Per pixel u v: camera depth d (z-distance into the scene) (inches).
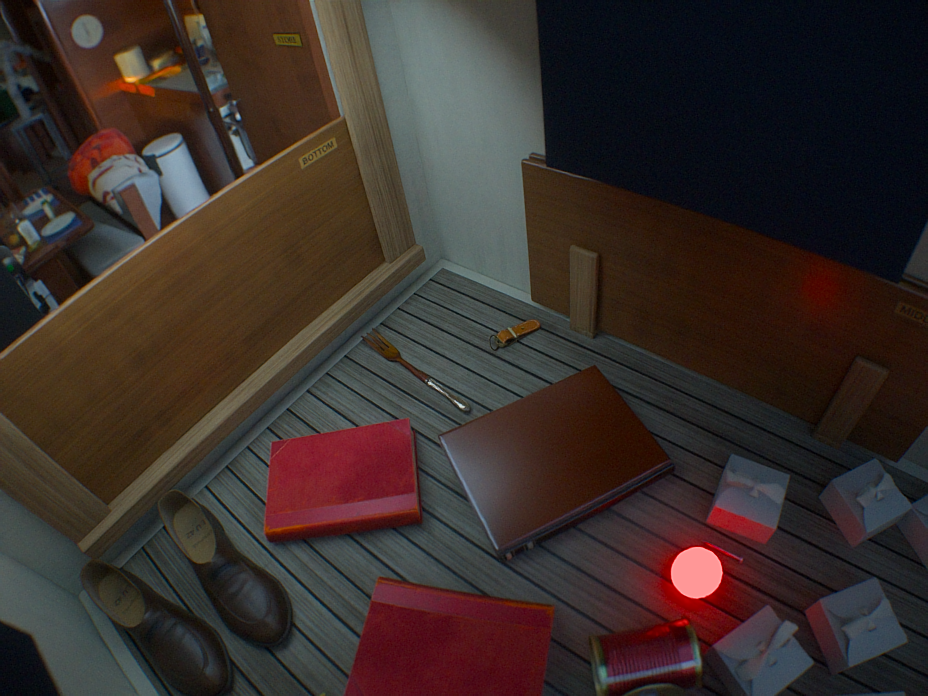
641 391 35.01
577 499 29.23
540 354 38.32
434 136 38.08
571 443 31.75
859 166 17.60
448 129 36.75
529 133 32.63
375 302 40.08
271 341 35.24
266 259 32.40
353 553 29.78
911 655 21.03
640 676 20.76
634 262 32.26
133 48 143.23
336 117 33.44
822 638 22.19
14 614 20.37
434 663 23.86
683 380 35.13
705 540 27.55
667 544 27.78
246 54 52.31
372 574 28.79
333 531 29.85
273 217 31.58
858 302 23.83
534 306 41.66
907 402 24.98
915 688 19.95
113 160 104.49
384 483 31.18
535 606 25.27
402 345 40.59
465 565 28.60
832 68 16.04
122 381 27.21
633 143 23.70
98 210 125.94
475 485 30.67
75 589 28.98
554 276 37.78
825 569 25.09
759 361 30.55
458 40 30.96
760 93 18.24
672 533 28.17
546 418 33.19
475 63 31.43
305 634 26.67
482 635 24.58
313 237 34.74
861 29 14.65
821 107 17.11
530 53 28.61
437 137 37.96
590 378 34.83
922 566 23.87
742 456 30.65
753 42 17.25
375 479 31.44
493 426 33.29
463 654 24.03
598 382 34.53
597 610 25.94
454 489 31.95
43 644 20.60
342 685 24.64
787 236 21.87
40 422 23.85
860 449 29.58
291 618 26.95
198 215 27.48
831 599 22.22
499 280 44.53
